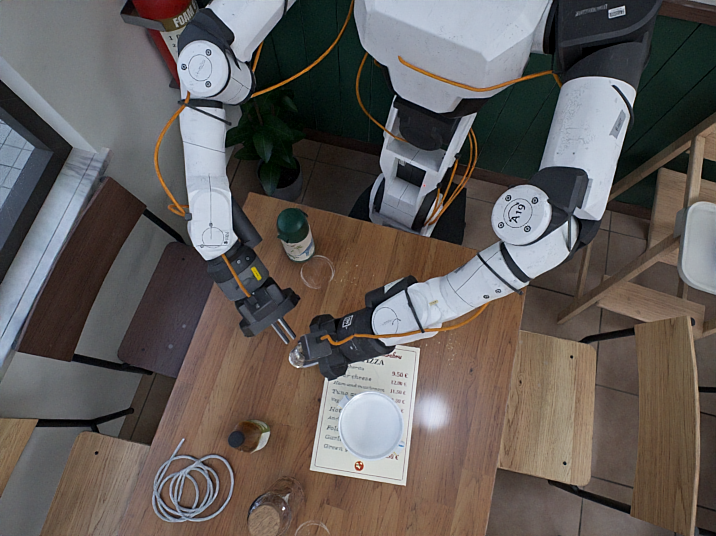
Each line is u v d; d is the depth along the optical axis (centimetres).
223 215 73.3
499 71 63.5
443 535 94.4
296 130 167.7
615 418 172.7
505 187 203.1
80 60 107.6
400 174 120.4
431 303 66.2
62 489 123.3
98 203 113.7
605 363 179.1
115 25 116.0
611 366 178.7
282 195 188.3
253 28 67.8
